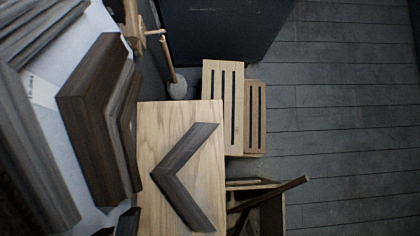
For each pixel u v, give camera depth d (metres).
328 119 1.656
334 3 1.776
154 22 0.966
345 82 1.696
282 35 1.723
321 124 1.649
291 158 1.611
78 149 0.295
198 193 0.647
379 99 1.691
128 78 0.469
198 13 1.020
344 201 1.586
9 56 0.163
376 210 1.586
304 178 0.944
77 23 0.311
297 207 1.571
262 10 1.009
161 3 0.939
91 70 0.297
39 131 0.203
